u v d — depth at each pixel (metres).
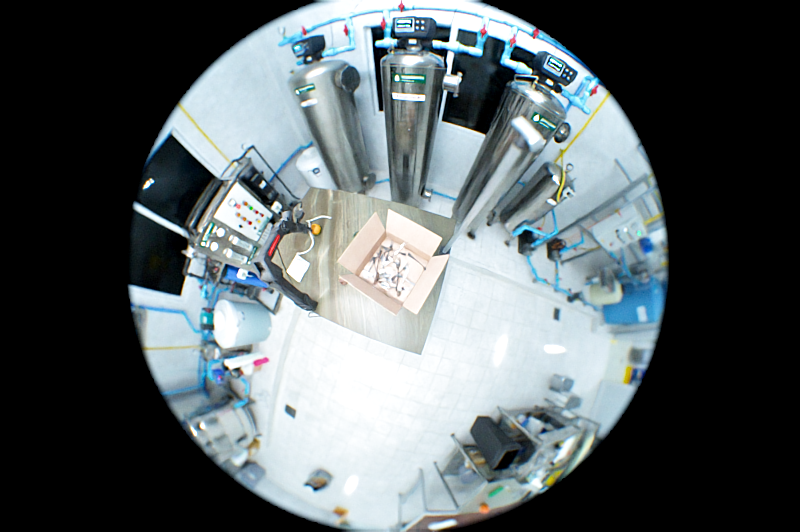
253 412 0.949
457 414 1.186
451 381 1.331
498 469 0.442
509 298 1.589
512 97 0.366
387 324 0.765
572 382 0.950
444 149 1.356
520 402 1.143
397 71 0.398
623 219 0.410
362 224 0.943
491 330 1.487
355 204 0.994
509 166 0.267
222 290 1.093
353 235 0.870
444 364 1.397
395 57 0.335
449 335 1.494
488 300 1.594
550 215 1.388
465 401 1.237
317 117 0.727
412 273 0.840
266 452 0.775
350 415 1.200
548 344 1.358
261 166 1.221
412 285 0.820
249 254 0.918
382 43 0.307
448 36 0.334
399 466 0.923
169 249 0.444
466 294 1.623
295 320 1.493
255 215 0.857
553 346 1.338
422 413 1.215
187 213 0.578
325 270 0.856
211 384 0.787
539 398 1.112
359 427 1.147
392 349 1.462
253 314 1.141
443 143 1.290
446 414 1.196
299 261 0.871
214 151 0.597
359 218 0.958
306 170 1.363
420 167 1.043
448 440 1.059
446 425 1.142
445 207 1.795
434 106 0.591
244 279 0.911
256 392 1.070
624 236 0.459
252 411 0.952
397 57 0.333
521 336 1.435
